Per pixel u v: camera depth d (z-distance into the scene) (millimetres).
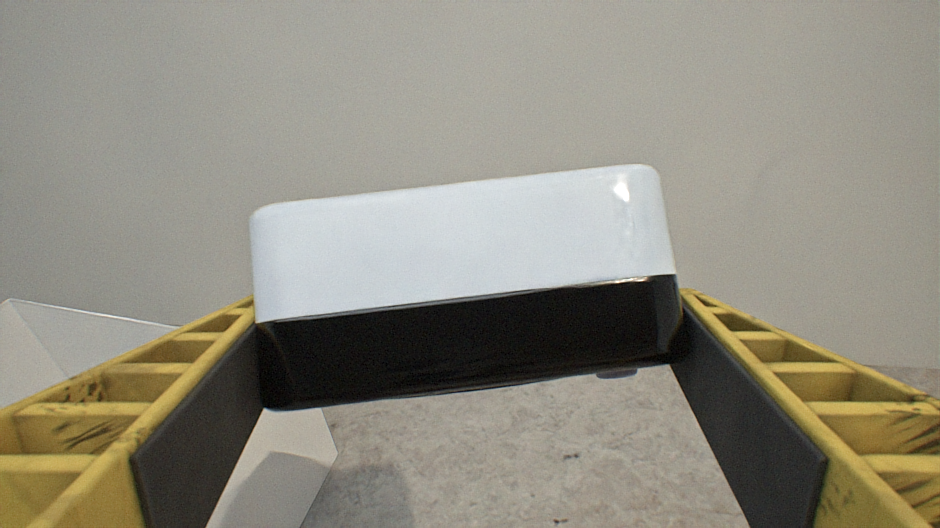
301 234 116
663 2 355
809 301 473
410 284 115
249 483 372
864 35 350
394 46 398
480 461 466
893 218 418
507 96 407
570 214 117
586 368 114
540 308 115
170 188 505
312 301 114
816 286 463
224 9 401
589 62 384
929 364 493
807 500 80
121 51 432
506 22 377
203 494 97
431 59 399
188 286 578
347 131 443
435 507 441
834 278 456
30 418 87
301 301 114
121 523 76
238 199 500
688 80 381
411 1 378
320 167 467
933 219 414
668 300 117
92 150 493
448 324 114
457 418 499
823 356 103
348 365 113
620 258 116
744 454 99
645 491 436
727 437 105
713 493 431
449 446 479
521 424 489
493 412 500
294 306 114
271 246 116
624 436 472
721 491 431
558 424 486
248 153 470
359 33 396
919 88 363
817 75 367
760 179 415
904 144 385
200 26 411
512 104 410
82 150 494
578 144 421
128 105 460
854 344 493
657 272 117
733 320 122
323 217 116
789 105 381
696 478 441
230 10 400
